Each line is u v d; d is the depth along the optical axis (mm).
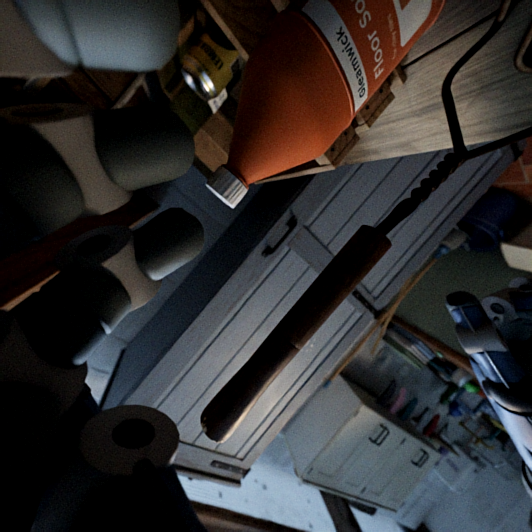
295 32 164
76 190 64
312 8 163
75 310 69
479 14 200
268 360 166
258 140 182
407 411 1780
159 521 55
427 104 284
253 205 1095
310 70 169
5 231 54
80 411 77
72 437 71
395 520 2833
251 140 182
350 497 1734
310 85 171
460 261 1593
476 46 194
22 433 51
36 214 58
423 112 295
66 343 66
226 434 167
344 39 170
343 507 1720
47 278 208
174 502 61
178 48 454
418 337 1523
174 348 770
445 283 1574
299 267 846
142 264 85
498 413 255
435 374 2221
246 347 872
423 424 1904
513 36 198
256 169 192
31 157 56
